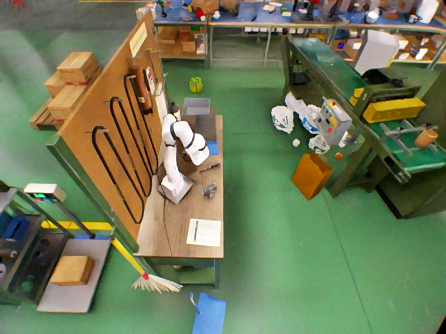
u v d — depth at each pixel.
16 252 1.501
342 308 1.697
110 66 0.852
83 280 1.662
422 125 1.677
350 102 1.993
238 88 3.783
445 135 1.659
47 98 3.567
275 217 2.207
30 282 1.649
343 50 4.369
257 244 2.028
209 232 1.246
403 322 1.631
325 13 4.084
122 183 0.973
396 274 1.856
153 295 1.751
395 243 2.031
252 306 1.706
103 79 0.802
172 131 1.063
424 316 1.647
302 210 2.258
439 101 1.678
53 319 1.638
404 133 1.757
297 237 2.071
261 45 4.588
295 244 2.028
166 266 1.737
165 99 1.741
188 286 1.797
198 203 1.369
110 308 1.690
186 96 3.616
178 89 3.755
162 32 4.774
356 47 4.429
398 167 1.553
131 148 1.071
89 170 0.720
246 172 2.583
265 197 2.361
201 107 2.391
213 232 1.246
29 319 1.632
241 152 2.794
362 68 3.242
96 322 1.631
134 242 1.114
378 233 2.096
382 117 1.786
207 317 1.655
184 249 1.183
